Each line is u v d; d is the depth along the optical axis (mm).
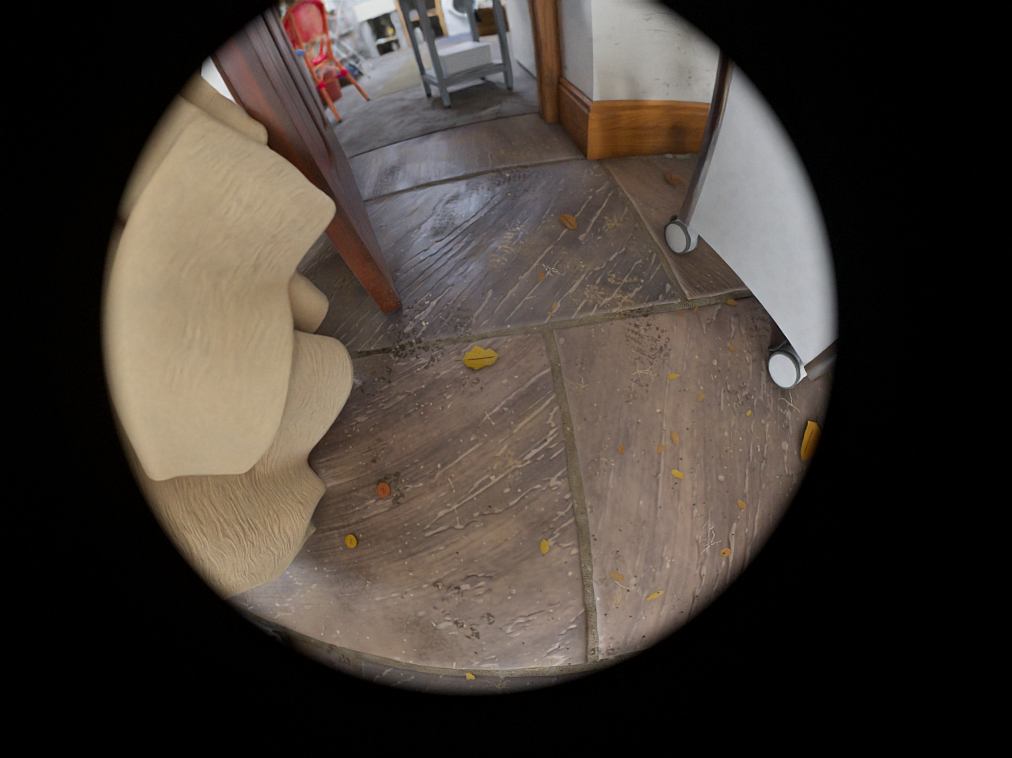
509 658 272
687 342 470
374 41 3220
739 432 365
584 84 688
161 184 155
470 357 544
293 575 381
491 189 817
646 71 579
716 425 383
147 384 160
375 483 458
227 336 224
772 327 432
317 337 376
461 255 695
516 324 566
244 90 238
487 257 674
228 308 235
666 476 369
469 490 426
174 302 181
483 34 2684
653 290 540
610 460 405
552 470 417
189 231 185
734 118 289
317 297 392
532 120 1032
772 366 377
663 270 558
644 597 282
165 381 173
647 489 368
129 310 145
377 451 488
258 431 246
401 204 872
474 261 676
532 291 598
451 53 1104
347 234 456
